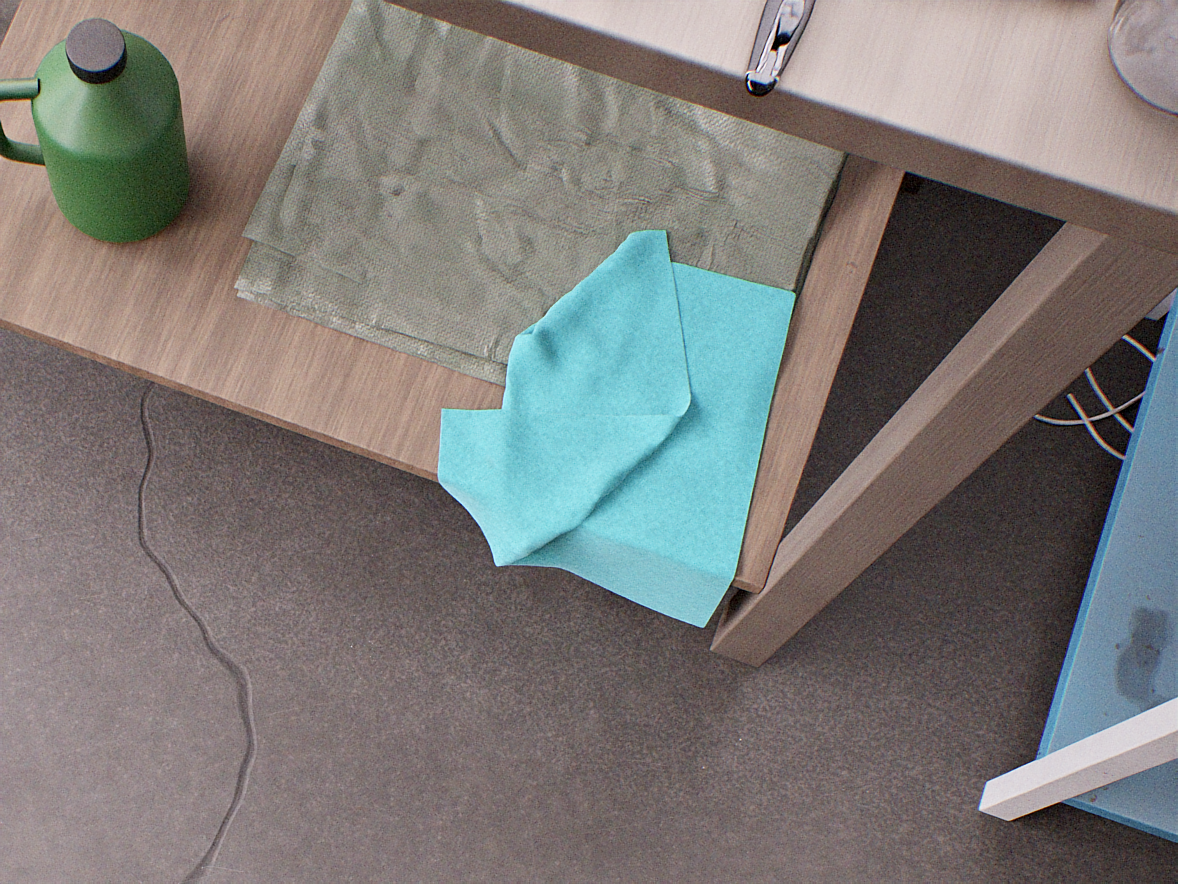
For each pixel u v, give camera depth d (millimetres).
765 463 1378
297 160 1436
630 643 1529
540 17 768
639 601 1484
